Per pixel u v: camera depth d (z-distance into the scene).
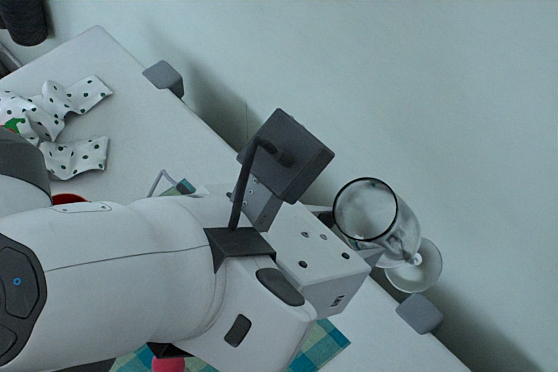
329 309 0.610
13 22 1.929
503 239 1.061
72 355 0.430
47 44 2.126
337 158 1.281
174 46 1.515
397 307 1.174
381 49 1.035
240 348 0.509
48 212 0.439
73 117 1.360
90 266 0.424
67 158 1.310
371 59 1.063
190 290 0.484
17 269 0.408
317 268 0.575
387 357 1.134
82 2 1.756
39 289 0.408
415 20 0.952
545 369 1.155
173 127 1.349
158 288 0.457
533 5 0.800
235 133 1.524
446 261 1.201
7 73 2.544
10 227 0.419
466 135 1.000
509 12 0.830
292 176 0.521
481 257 1.124
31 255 0.410
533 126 0.898
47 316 0.407
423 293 1.311
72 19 1.866
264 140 0.492
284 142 0.528
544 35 0.811
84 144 1.316
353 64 1.102
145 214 0.485
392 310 1.173
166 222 0.488
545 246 1.000
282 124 0.531
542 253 1.013
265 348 0.503
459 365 1.128
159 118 1.359
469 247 1.133
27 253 0.410
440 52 0.950
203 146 1.329
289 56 1.218
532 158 0.929
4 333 0.407
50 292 0.408
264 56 1.277
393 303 1.180
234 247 0.499
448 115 1.005
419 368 1.125
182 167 1.306
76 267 0.419
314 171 0.530
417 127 1.070
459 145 1.022
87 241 0.431
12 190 0.511
